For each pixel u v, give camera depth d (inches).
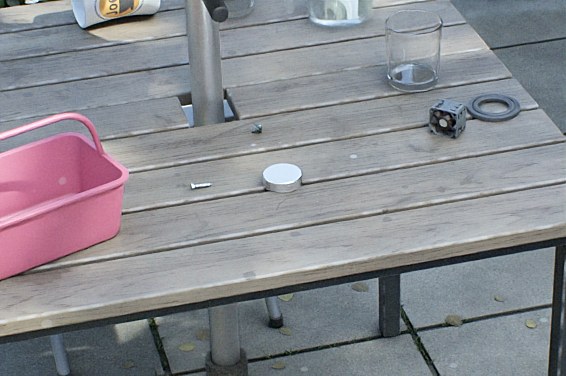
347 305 120.08
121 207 74.91
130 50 92.87
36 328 70.64
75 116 73.90
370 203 77.39
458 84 88.02
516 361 113.48
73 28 95.72
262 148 82.46
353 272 73.55
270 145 82.64
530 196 77.43
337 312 119.35
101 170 76.06
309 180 79.58
